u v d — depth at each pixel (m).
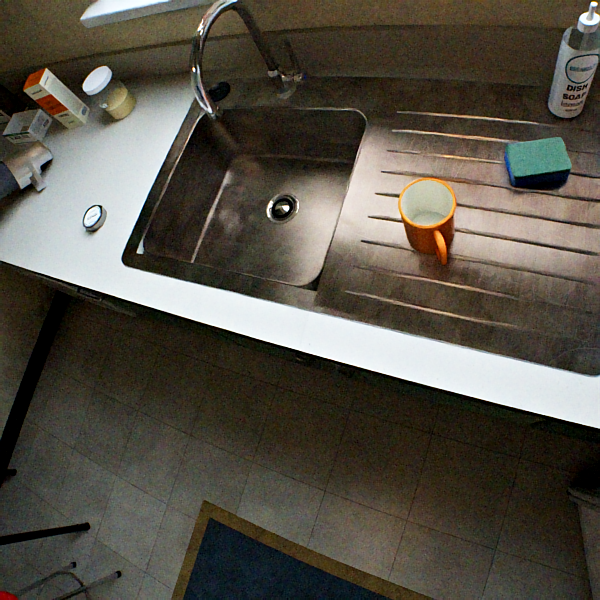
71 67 1.130
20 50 1.135
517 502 1.230
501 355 0.571
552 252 0.589
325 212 0.933
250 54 0.903
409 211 0.646
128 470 1.733
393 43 0.754
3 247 1.062
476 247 0.632
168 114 0.990
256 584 1.405
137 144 0.992
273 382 1.649
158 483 1.667
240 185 1.040
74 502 1.772
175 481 1.646
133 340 1.947
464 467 1.323
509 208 0.633
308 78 0.868
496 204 0.642
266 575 1.405
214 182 1.035
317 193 0.956
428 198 0.635
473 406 1.089
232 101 0.922
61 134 1.143
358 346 0.648
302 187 0.975
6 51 1.158
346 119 0.830
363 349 0.644
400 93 0.775
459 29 0.674
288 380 1.631
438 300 0.626
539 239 0.602
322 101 0.832
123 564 1.597
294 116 0.874
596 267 0.559
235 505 1.534
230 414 1.664
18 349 1.954
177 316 0.785
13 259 1.026
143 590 1.532
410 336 0.626
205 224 1.033
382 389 1.502
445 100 0.737
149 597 1.515
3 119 1.291
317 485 1.464
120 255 0.883
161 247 0.920
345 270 0.693
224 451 1.621
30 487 1.885
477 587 1.184
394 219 0.689
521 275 0.595
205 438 1.665
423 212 0.672
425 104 0.748
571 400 0.521
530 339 0.563
